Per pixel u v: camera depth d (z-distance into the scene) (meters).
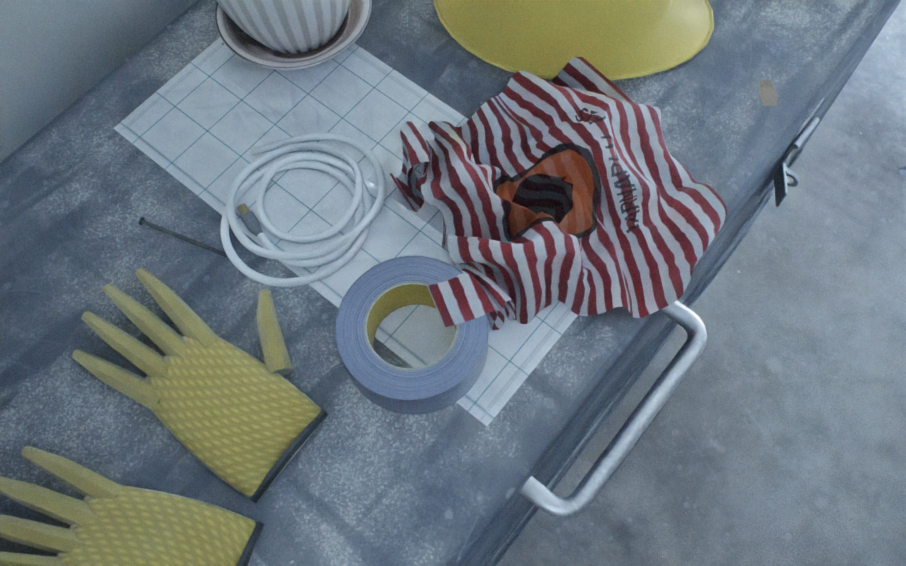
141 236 0.771
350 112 0.823
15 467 0.683
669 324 1.040
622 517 1.347
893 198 1.581
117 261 0.761
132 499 0.648
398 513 0.660
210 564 0.625
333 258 0.749
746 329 1.477
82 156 0.810
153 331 0.703
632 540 1.331
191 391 0.681
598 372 0.705
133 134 0.818
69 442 0.691
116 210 0.784
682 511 1.348
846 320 1.480
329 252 0.747
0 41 0.841
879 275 1.515
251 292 0.744
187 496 0.670
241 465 0.657
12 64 0.869
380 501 0.664
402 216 0.772
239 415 0.672
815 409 1.413
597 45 0.792
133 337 0.707
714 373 1.445
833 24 0.855
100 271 0.757
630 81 0.831
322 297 0.740
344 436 0.687
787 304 1.495
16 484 0.652
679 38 0.833
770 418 1.409
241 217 0.763
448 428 0.688
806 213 1.572
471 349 0.664
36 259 0.764
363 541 0.651
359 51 0.855
